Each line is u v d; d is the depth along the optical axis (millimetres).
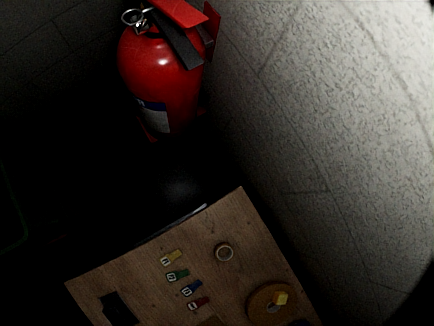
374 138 190
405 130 147
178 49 260
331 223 347
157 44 322
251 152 554
